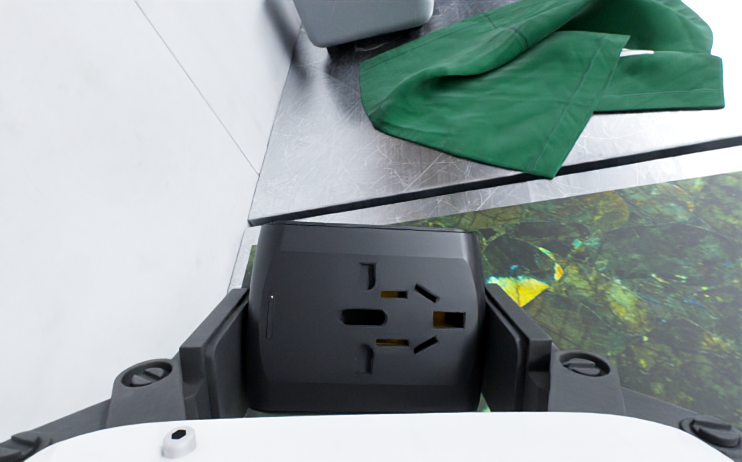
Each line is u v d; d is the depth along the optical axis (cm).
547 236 28.2
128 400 7.3
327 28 50.1
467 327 10.5
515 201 31.1
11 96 19.7
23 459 6.6
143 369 8.5
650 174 29.1
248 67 44.6
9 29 20.1
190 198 31.7
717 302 22.7
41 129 21.0
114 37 26.6
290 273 10.3
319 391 10.0
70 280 21.3
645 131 31.6
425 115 40.3
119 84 26.4
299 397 10.0
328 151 41.7
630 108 33.1
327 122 44.9
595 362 8.5
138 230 26.2
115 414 6.9
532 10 46.2
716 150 28.8
